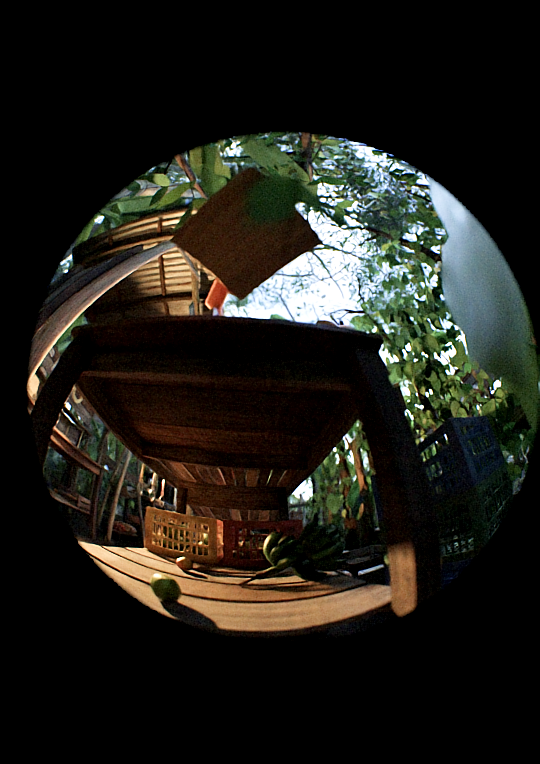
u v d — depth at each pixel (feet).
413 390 4.460
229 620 0.425
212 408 1.884
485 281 0.243
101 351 1.198
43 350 0.745
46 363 2.630
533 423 0.532
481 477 0.964
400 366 4.970
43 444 0.509
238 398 1.788
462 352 2.845
